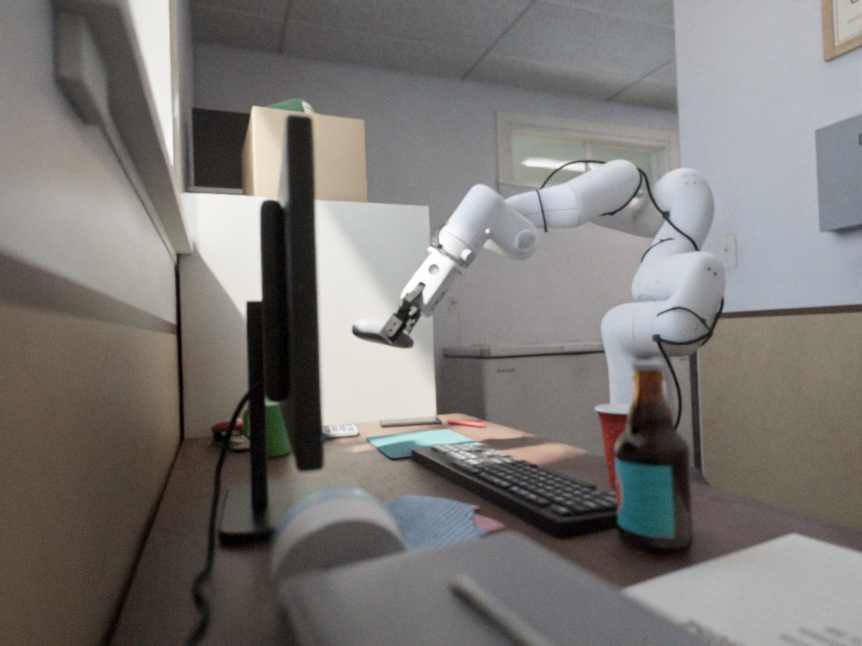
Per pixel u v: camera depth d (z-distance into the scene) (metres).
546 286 4.066
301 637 0.268
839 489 1.675
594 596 0.286
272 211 0.562
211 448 1.162
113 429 0.507
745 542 0.561
